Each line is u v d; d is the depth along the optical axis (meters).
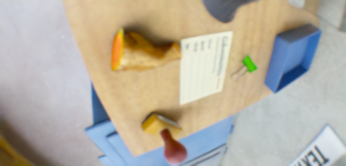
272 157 0.684
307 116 0.452
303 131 0.480
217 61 0.242
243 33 0.231
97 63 0.171
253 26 0.230
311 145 0.444
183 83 0.240
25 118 1.103
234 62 0.261
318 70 0.373
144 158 0.577
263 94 0.377
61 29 0.899
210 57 0.231
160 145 0.320
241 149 0.950
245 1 0.143
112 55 0.166
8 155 0.904
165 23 0.176
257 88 0.345
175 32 0.188
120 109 0.224
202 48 0.216
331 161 0.355
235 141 0.994
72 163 1.721
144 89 0.220
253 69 0.253
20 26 0.723
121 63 0.142
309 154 0.456
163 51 0.178
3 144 0.844
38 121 1.191
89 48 0.157
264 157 0.746
